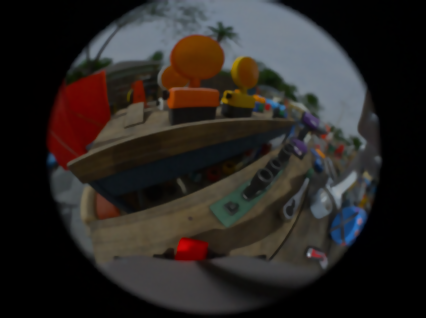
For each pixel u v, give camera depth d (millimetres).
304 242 90
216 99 309
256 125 388
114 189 184
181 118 295
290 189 239
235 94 365
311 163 388
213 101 308
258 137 507
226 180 250
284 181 265
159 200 601
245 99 397
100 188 139
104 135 217
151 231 115
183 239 84
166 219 146
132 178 216
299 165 350
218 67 245
